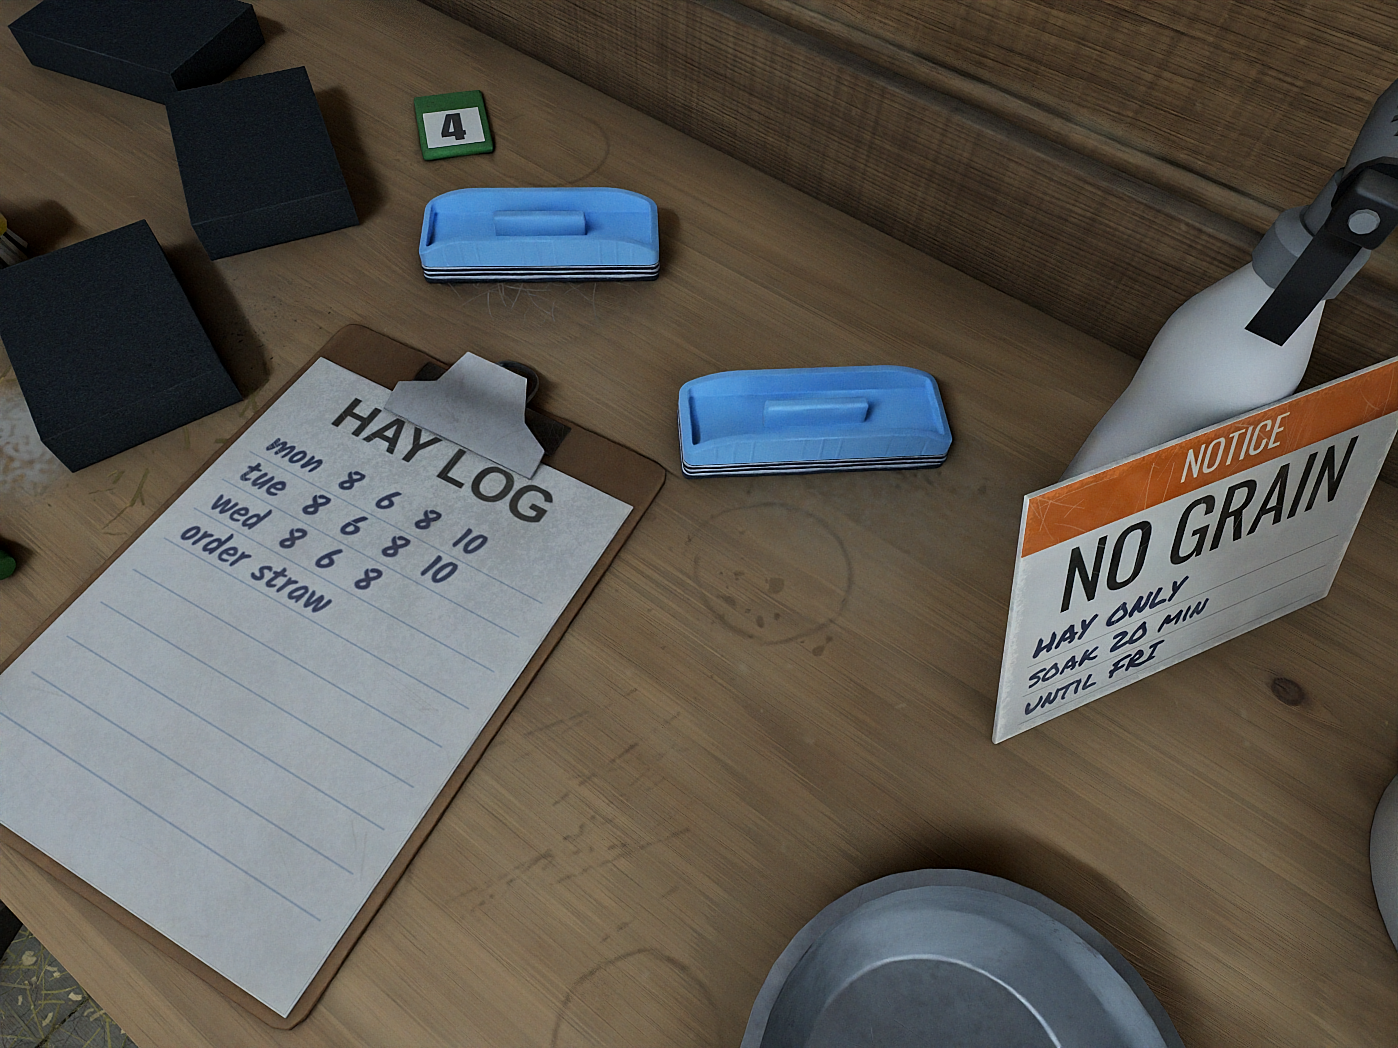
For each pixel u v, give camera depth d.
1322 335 0.494
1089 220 0.529
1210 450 0.377
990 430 0.543
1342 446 0.415
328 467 0.505
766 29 0.575
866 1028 0.375
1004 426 0.544
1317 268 0.309
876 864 0.412
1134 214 0.511
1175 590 0.427
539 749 0.434
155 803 0.409
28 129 0.652
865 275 0.606
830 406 0.503
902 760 0.437
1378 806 0.430
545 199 0.589
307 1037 0.369
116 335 0.516
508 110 0.683
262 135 0.611
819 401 0.503
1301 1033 0.383
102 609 0.456
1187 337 0.385
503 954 0.388
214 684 0.438
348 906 0.390
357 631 0.455
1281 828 0.427
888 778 0.432
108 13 0.676
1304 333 0.364
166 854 0.398
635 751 0.435
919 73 0.552
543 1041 0.372
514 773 0.427
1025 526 0.358
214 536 0.480
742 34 0.584
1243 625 0.472
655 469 0.515
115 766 0.417
